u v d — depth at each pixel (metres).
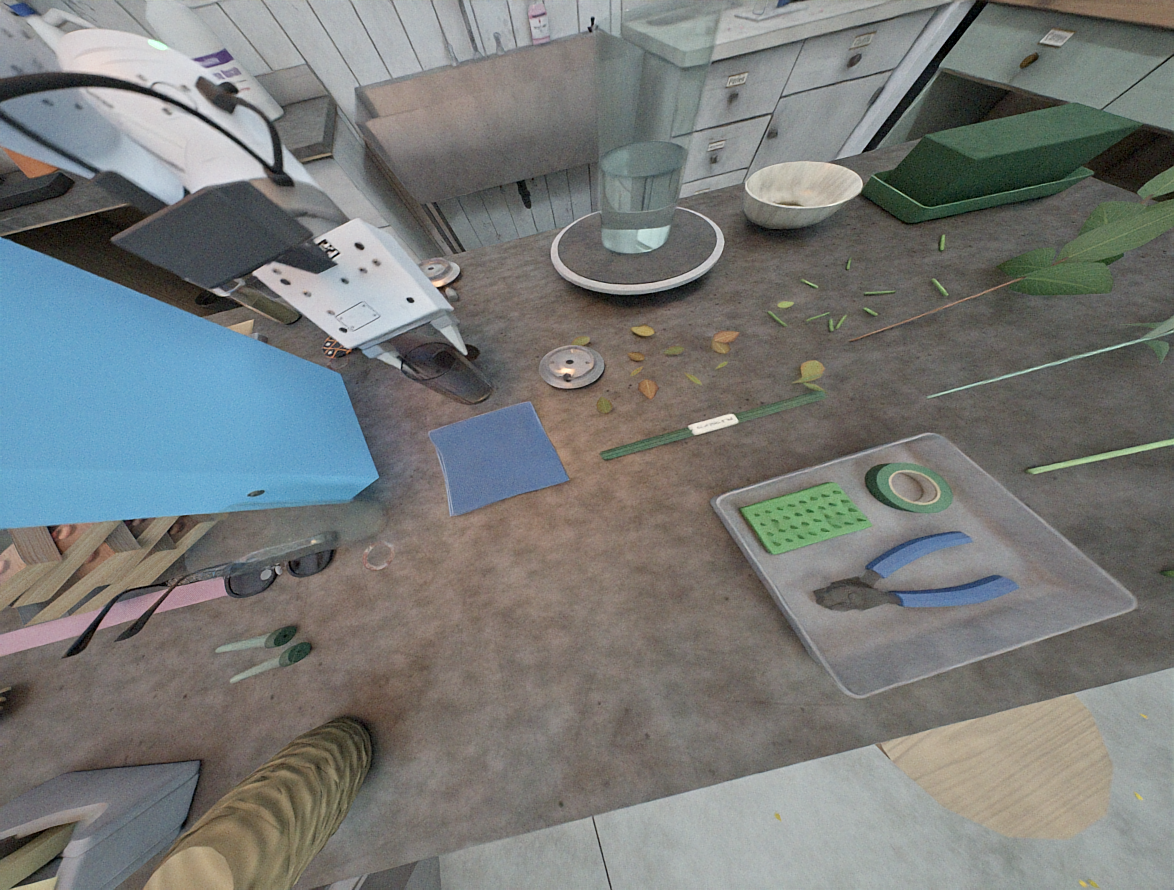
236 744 0.231
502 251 0.491
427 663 0.242
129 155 0.177
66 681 0.265
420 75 1.008
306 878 0.195
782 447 0.290
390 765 0.216
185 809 0.214
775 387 0.321
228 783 0.221
